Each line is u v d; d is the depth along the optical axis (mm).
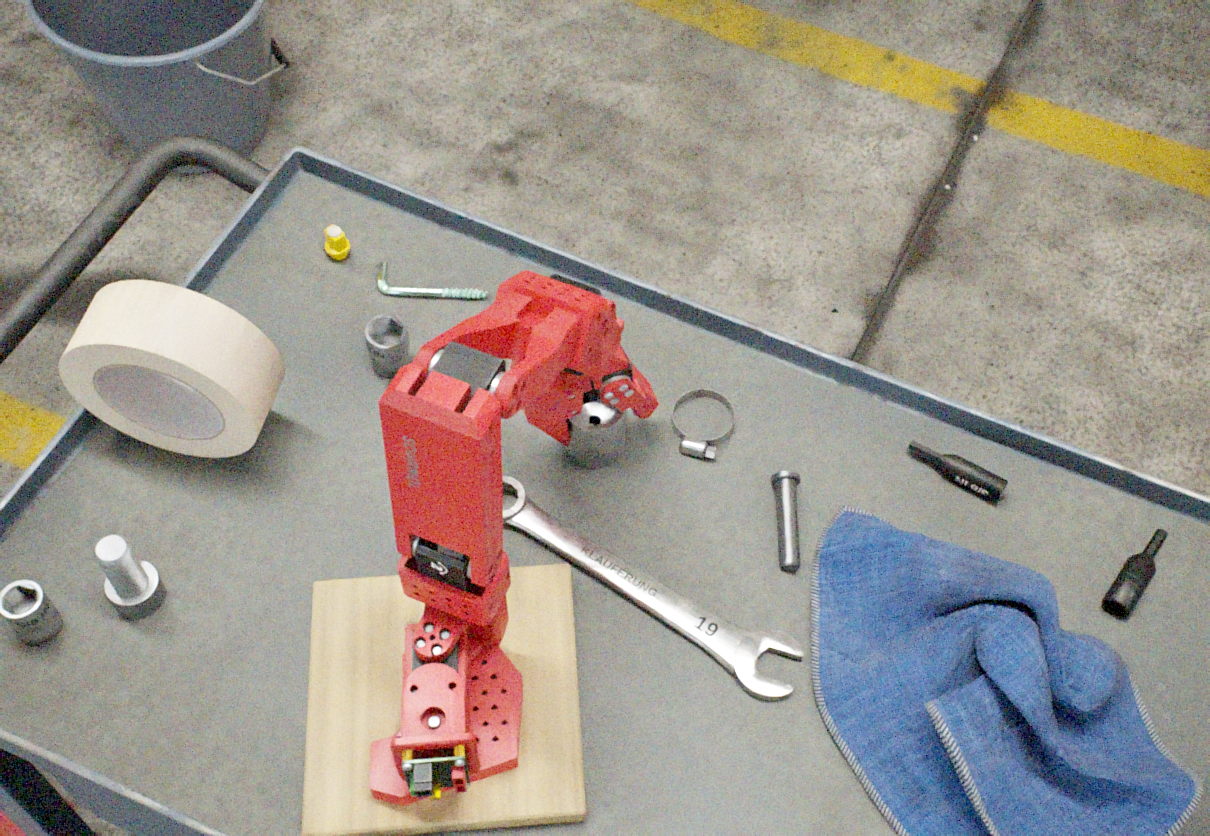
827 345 2094
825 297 2137
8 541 970
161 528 976
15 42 2365
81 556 965
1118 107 2326
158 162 1099
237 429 958
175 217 2196
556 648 918
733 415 1019
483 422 702
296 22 2402
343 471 999
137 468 999
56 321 2098
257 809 882
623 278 1059
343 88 2332
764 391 1036
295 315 1064
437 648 839
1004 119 2313
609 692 920
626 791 889
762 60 2375
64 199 2209
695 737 906
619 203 2222
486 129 2294
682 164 2263
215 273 1079
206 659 929
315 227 1106
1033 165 2266
